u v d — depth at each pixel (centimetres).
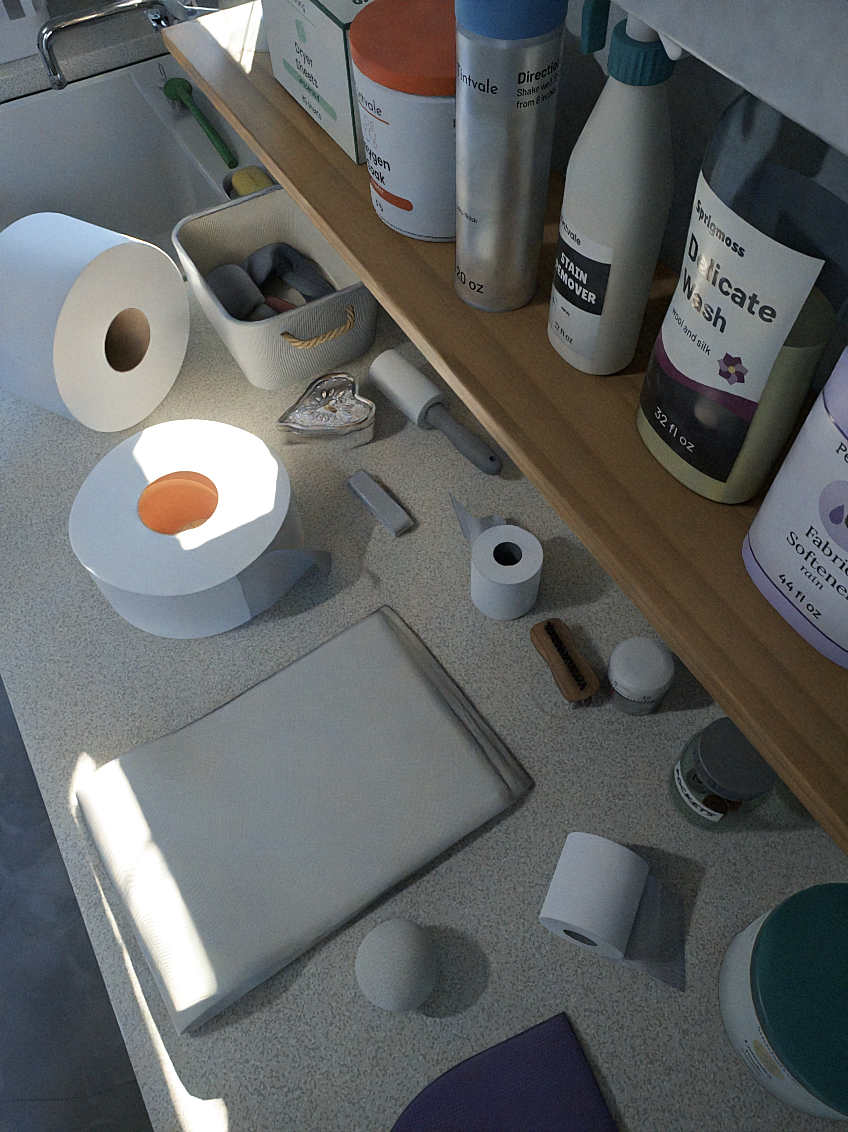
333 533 95.2
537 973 70.4
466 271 59.2
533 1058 66.4
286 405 106.1
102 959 71.8
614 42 41.5
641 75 41.8
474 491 98.0
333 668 84.8
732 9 12.8
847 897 62.2
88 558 83.4
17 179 159.9
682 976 69.8
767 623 46.6
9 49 151.7
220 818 76.6
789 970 59.7
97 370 94.4
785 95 12.7
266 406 106.1
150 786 76.9
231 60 81.0
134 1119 142.2
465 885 74.3
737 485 48.9
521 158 51.1
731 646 45.9
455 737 80.3
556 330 56.9
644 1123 64.6
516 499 97.2
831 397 37.0
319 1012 69.2
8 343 89.6
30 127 155.0
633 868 68.6
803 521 41.3
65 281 86.8
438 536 94.7
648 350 58.4
